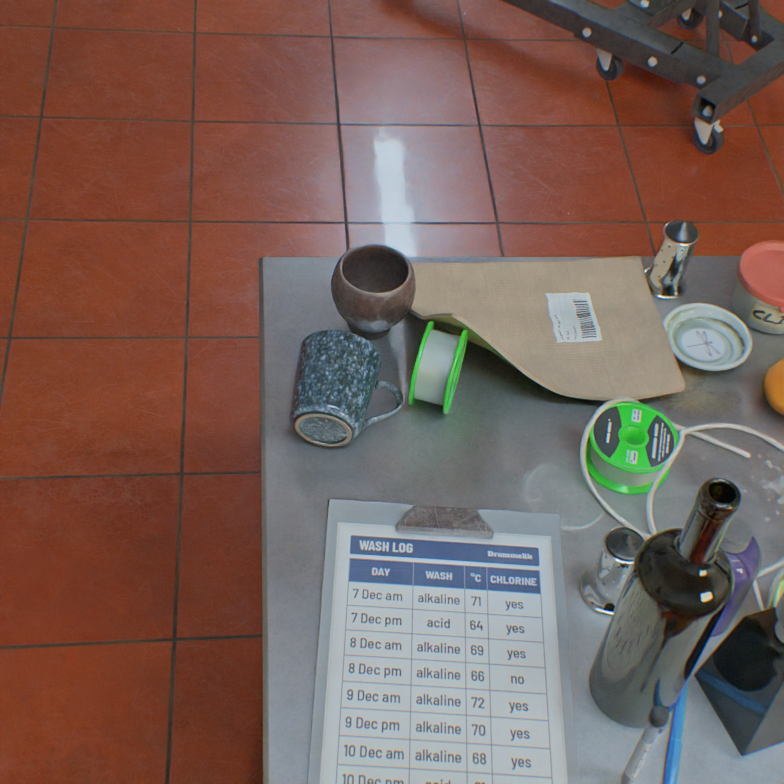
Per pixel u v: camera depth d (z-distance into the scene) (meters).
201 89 2.988
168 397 2.397
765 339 1.414
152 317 2.523
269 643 1.130
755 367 1.386
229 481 2.285
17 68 2.979
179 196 2.752
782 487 1.285
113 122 2.888
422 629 1.144
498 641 1.142
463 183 2.851
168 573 2.155
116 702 2.003
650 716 0.978
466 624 1.150
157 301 2.551
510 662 1.130
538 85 3.098
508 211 2.803
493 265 1.449
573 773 1.072
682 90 3.124
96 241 2.645
